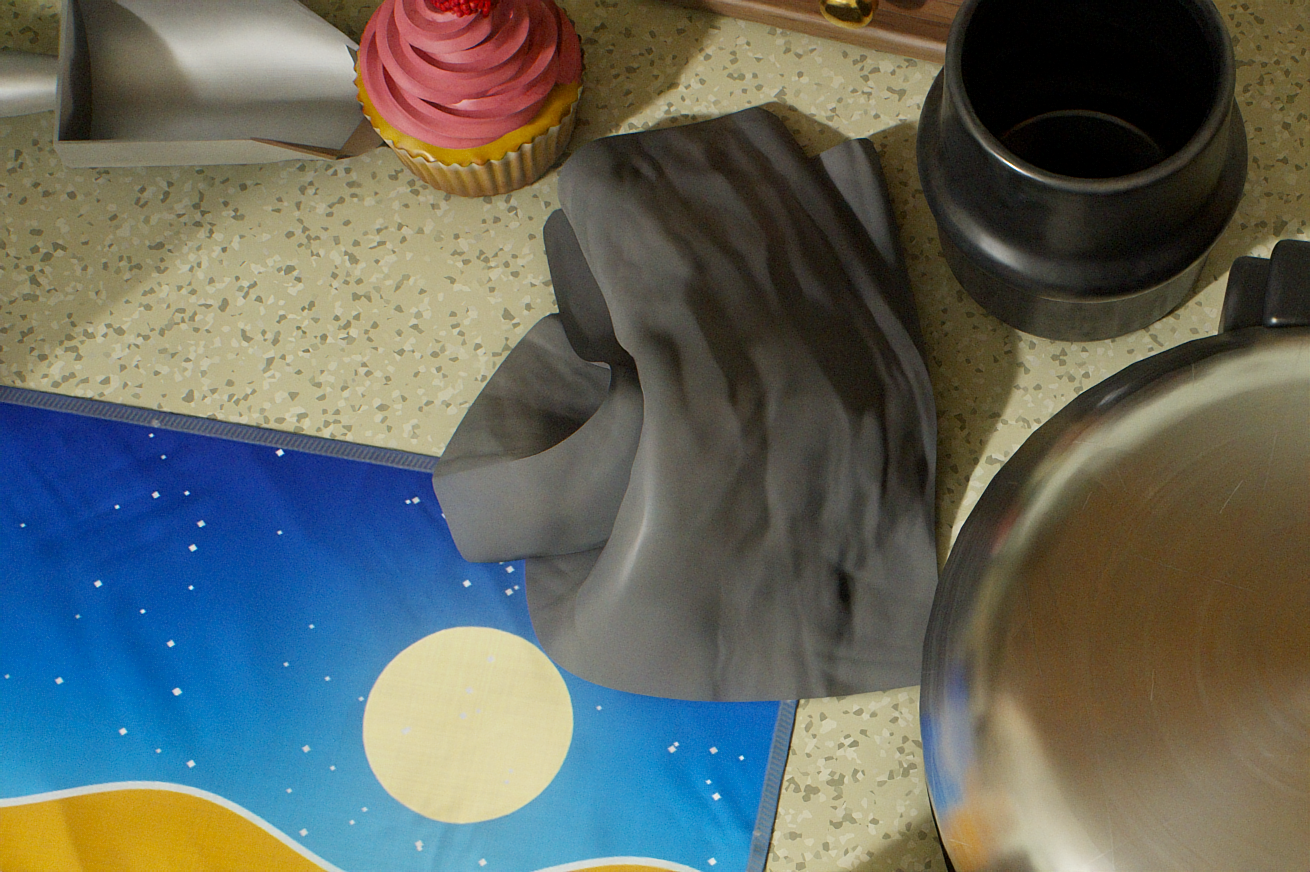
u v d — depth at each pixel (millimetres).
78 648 847
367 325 885
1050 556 770
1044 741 753
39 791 833
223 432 871
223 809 834
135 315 883
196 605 853
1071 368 889
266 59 905
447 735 843
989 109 888
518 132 873
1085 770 750
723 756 845
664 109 912
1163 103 887
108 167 898
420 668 850
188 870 827
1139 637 762
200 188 897
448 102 858
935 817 787
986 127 896
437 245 894
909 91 918
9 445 867
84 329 881
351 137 895
